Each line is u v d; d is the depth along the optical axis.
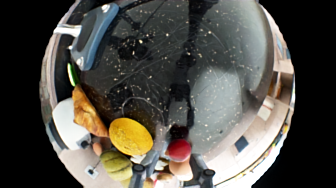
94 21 0.058
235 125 0.084
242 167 0.243
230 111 0.082
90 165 0.142
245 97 0.074
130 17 0.072
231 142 0.092
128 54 0.085
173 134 0.101
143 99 0.095
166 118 0.096
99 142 0.166
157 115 0.097
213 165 0.661
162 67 0.083
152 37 0.076
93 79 0.103
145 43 0.079
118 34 0.080
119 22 0.075
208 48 0.071
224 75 0.074
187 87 0.084
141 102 0.096
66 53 0.089
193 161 0.054
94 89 0.108
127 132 0.079
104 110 0.113
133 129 0.084
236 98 0.077
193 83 0.082
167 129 0.100
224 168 0.462
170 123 0.097
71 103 0.121
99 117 0.113
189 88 0.084
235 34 0.058
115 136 0.077
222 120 0.086
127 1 0.062
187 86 0.084
